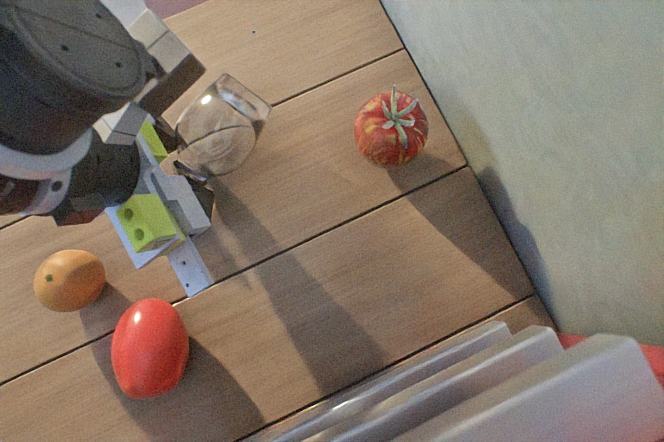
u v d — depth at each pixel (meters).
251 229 0.408
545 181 0.317
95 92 0.178
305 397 0.386
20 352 0.390
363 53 0.435
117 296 0.398
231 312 0.396
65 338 0.392
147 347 0.337
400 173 0.417
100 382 0.387
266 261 0.404
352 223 0.409
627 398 0.169
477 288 0.401
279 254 0.414
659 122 0.208
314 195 0.413
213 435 0.381
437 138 0.422
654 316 0.271
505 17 0.278
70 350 0.391
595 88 0.235
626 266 0.275
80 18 0.189
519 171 0.344
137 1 1.406
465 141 0.408
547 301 0.395
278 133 0.422
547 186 0.317
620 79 0.218
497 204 0.404
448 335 0.395
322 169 0.417
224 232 0.407
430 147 0.421
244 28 0.438
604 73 0.225
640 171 0.231
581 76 0.241
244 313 0.396
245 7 0.442
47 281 0.350
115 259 0.403
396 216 0.410
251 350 0.392
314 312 0.397
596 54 0.225
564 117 0.268
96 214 0.280
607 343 0.178
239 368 0.389
